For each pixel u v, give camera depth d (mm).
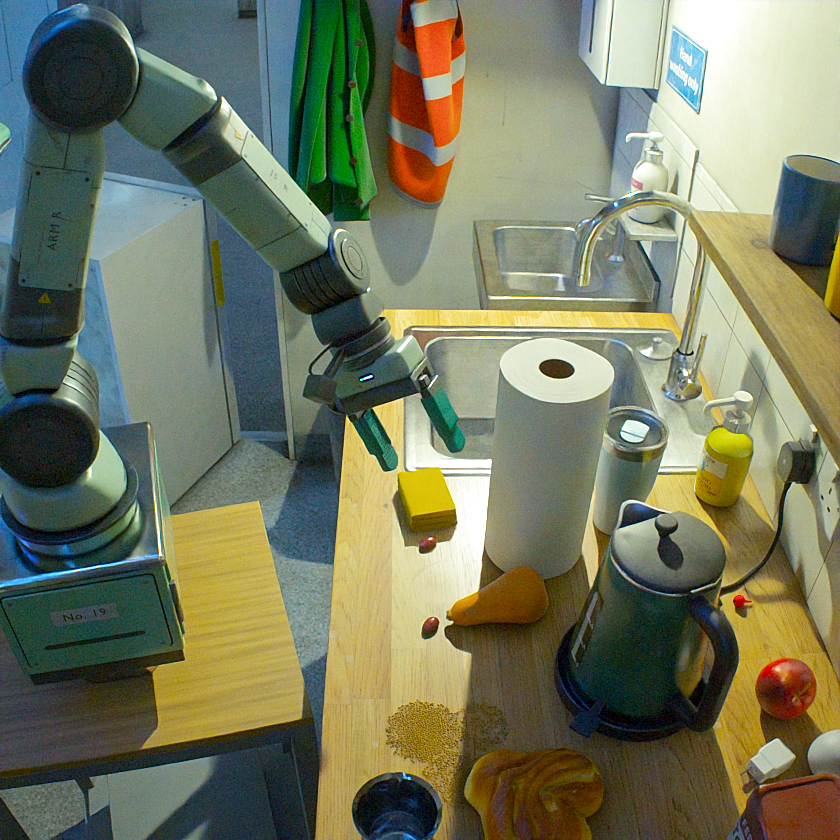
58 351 787
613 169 2132
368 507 1198
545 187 2190
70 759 937
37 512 854
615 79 1698
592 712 879
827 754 808
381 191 2190
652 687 856
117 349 2082
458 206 2219
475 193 2198
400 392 905
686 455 1297
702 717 807
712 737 892
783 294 787
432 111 1889
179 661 1007
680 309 1602
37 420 804
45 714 986
